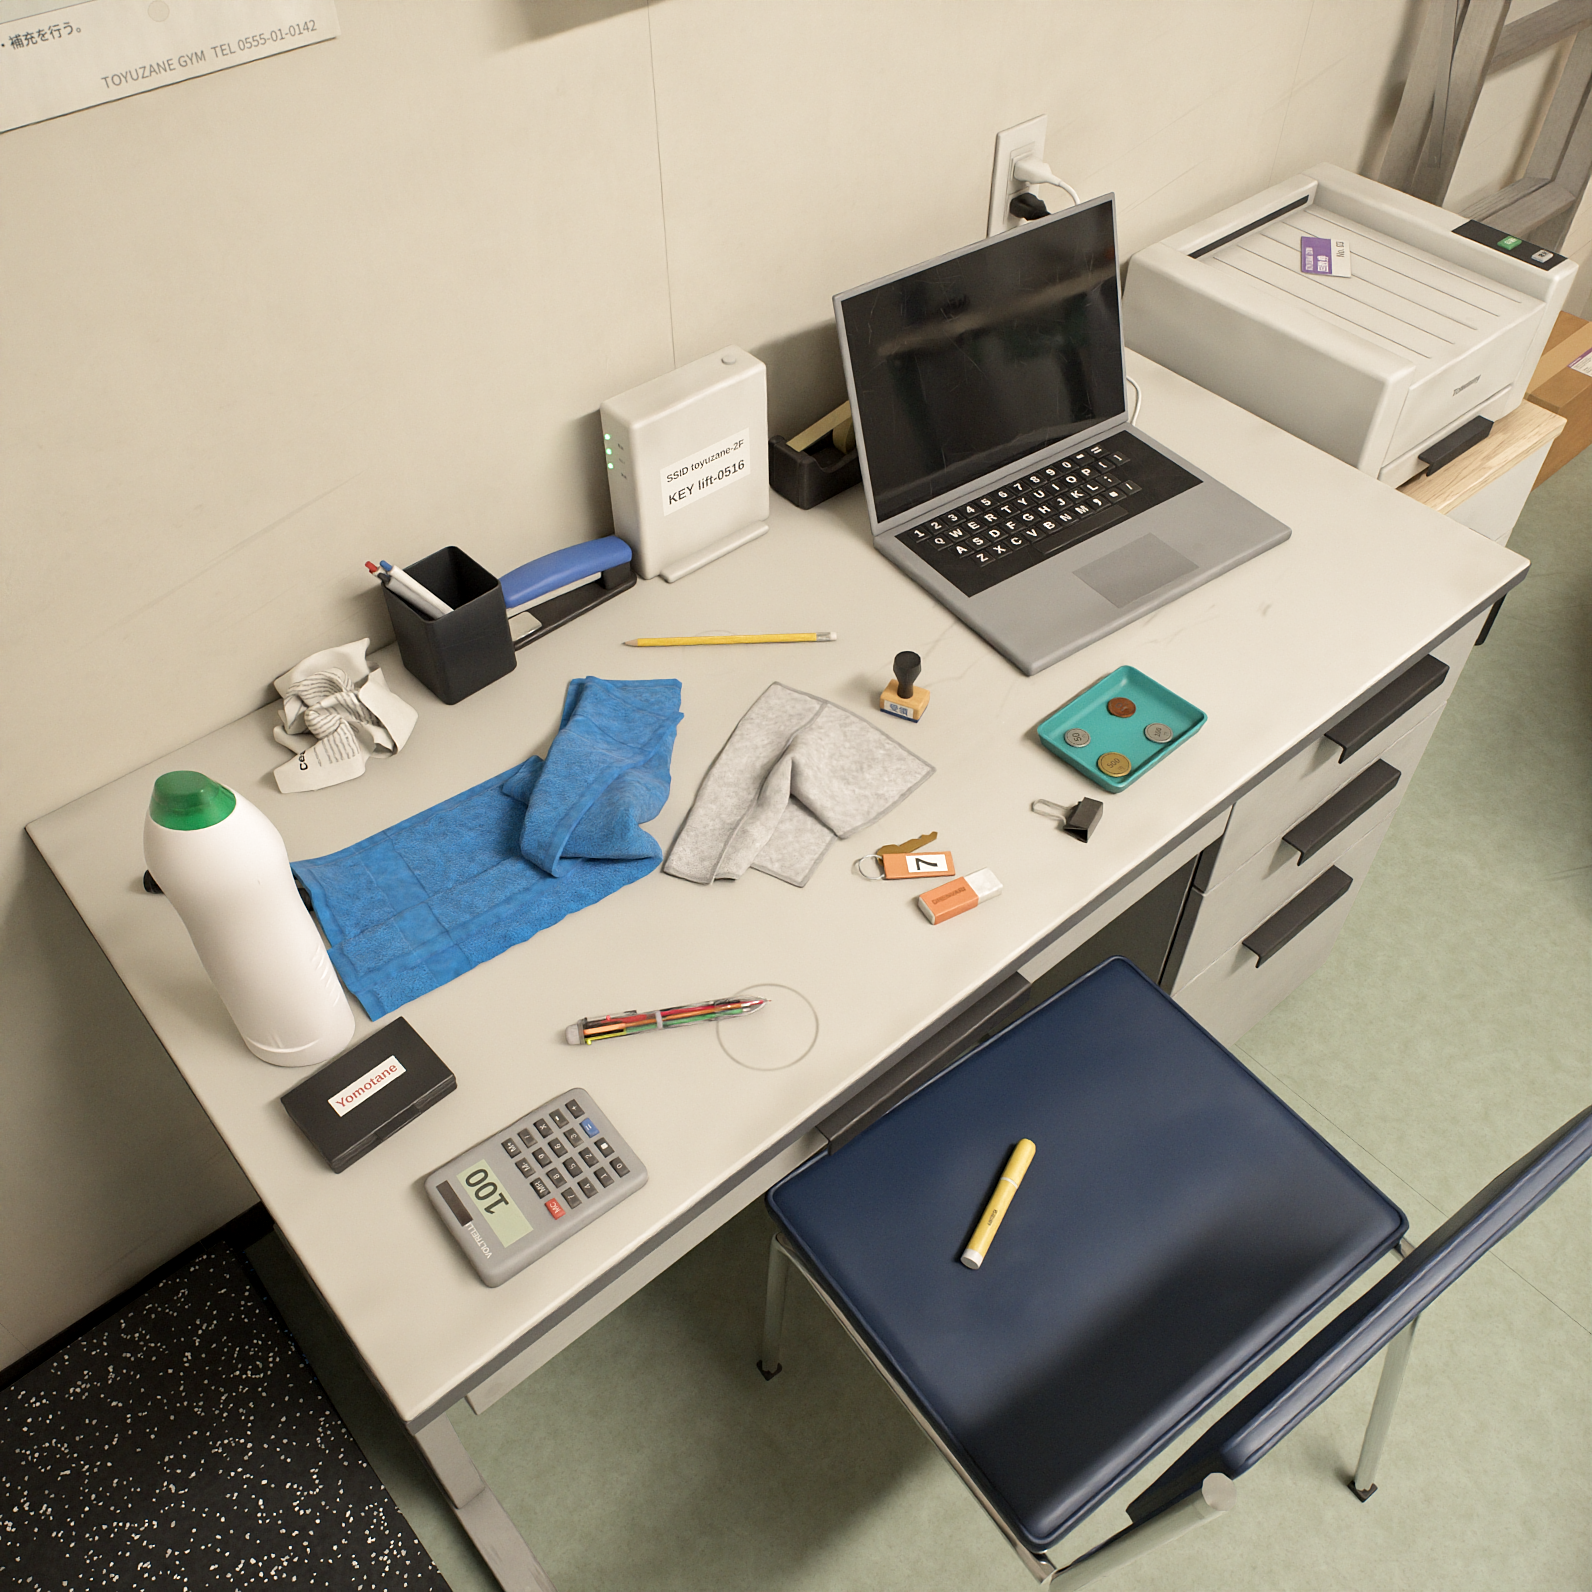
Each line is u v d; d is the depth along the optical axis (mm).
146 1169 1466
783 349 1390
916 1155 1240
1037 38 1374
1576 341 2562
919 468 1340
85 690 1102
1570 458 2646
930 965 1034
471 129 1046
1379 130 1887
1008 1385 1109
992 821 1125
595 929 1058
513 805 1135
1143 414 1502
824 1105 963
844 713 1204
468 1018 1006
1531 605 2386
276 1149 939
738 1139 942
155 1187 1491
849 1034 995
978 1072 1298
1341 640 1264
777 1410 1523
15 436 958
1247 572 1328
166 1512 1376
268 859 840
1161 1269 1171
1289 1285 1164
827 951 1043
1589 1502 1456
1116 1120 1263
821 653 1258
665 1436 1506
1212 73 1583
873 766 1163
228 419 1051
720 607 1300
